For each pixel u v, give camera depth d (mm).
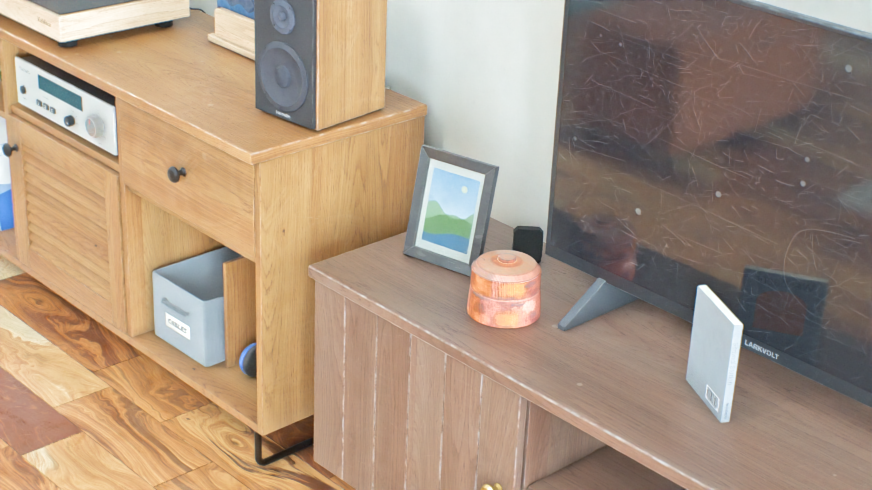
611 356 2568
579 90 2598
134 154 3214
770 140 2330
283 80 2947
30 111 3572
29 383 3538
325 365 2897
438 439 2694
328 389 2911
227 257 3536
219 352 3348
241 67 3285
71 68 3265
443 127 3212
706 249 2482
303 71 2906
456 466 2676
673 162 2485
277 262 2995
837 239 2287
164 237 3415
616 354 2575
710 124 2408
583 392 2458
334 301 2819
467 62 3104
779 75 2286
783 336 2412
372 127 3035
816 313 2352
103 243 3434
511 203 3118
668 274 2559
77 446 3309
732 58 2342
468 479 2660
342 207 3066
